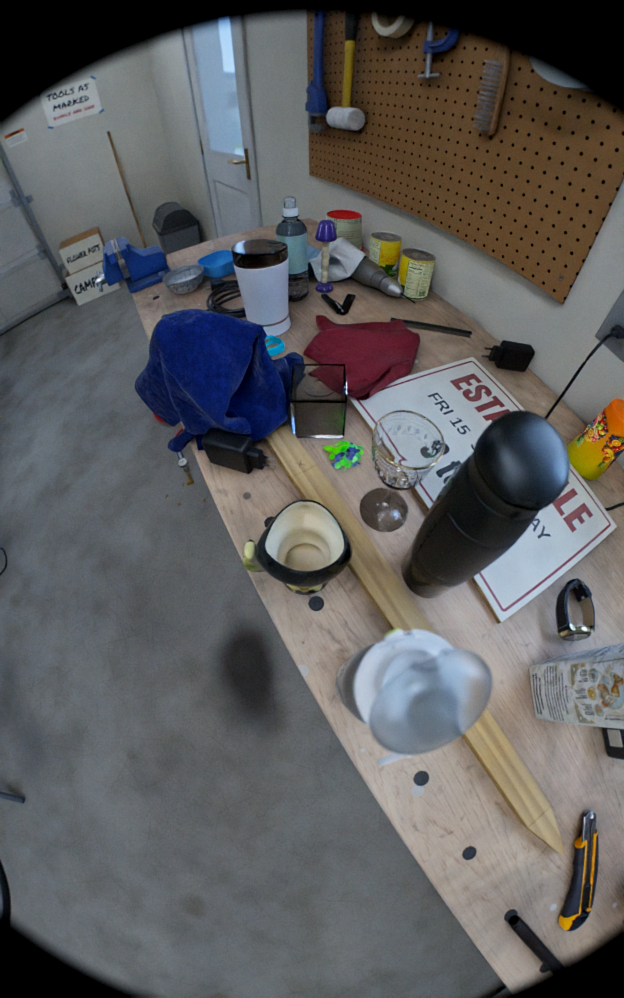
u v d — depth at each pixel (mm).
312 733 1080
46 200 1677
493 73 254
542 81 225
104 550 1367
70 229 1994
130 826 892
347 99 478
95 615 1243
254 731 1080
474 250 566
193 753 1036
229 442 440
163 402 460
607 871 234
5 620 1208
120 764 996
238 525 451
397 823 295
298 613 402
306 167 821
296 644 387
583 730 326
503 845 273
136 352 1953
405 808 303
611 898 214
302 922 757
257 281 508
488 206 456
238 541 441
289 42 481
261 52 570
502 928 221
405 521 453
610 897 215
